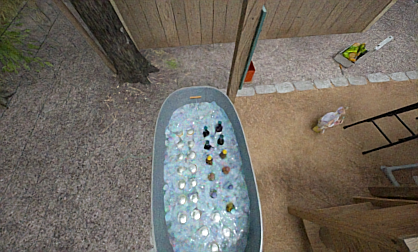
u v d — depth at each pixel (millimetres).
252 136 1665
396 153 1584
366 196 1401
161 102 1865
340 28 2374
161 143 989
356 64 2165
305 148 1606
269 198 1392
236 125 1014
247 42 884
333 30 2392
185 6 1823
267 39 2405
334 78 2036
